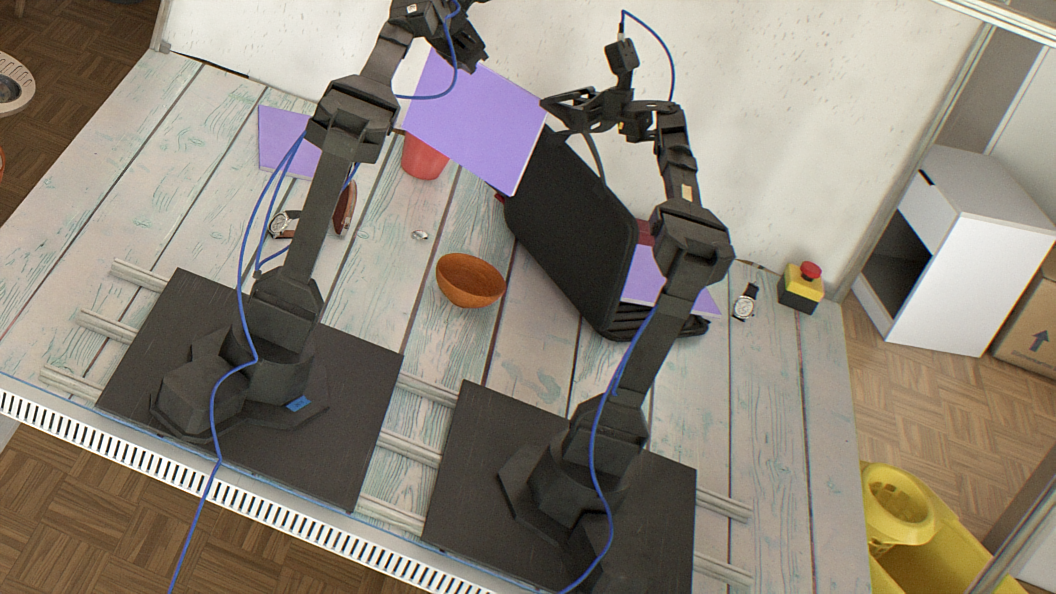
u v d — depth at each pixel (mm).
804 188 2608
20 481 3022
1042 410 3897
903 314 3993
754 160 2619
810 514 2125
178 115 2779
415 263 2505
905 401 3814
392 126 1932
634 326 2435
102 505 3006
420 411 2177
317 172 1932
